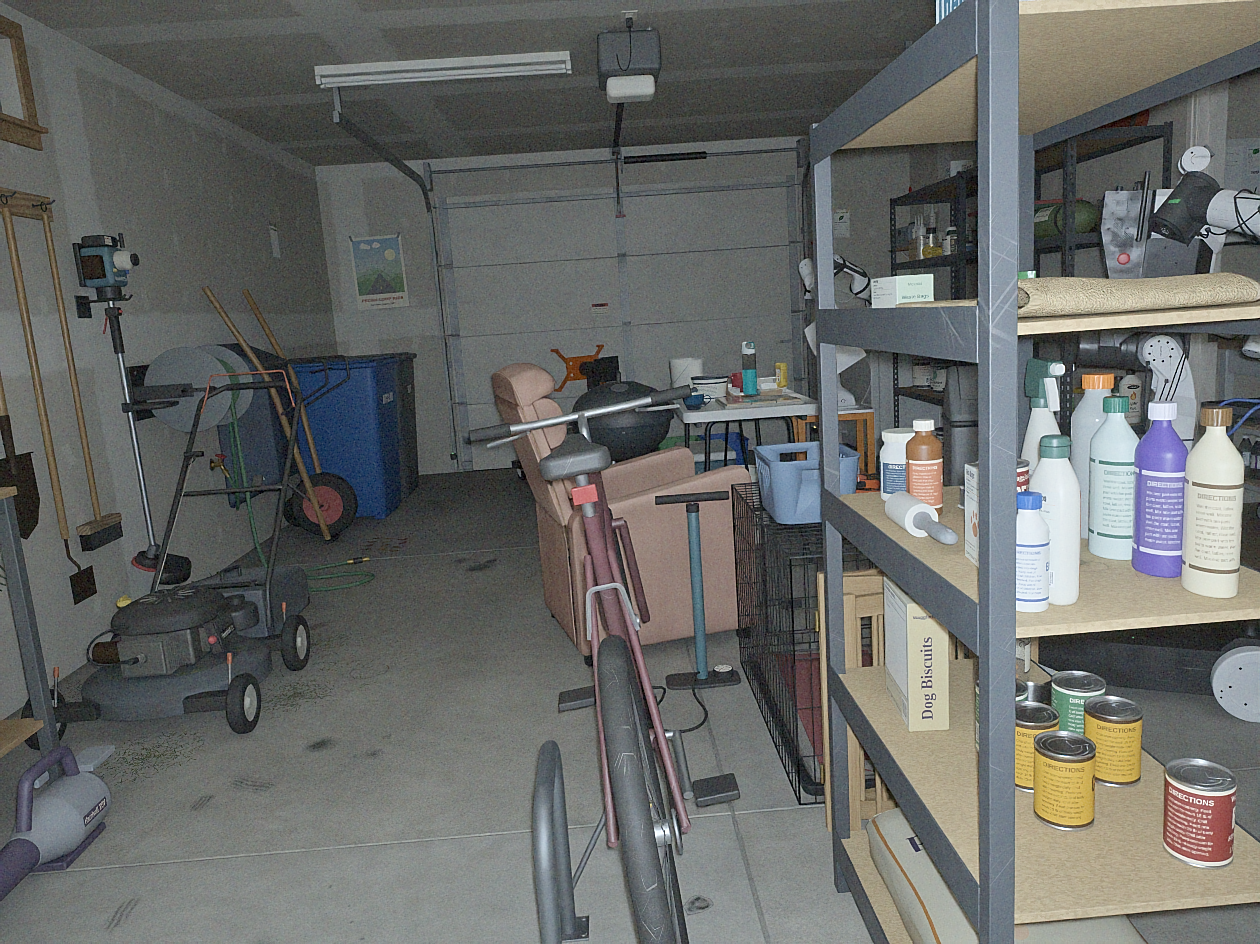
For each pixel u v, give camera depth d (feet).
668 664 10.243
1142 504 3.751
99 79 12.976
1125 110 4.396
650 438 13.377
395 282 23.581
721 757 8.055
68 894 6.692
